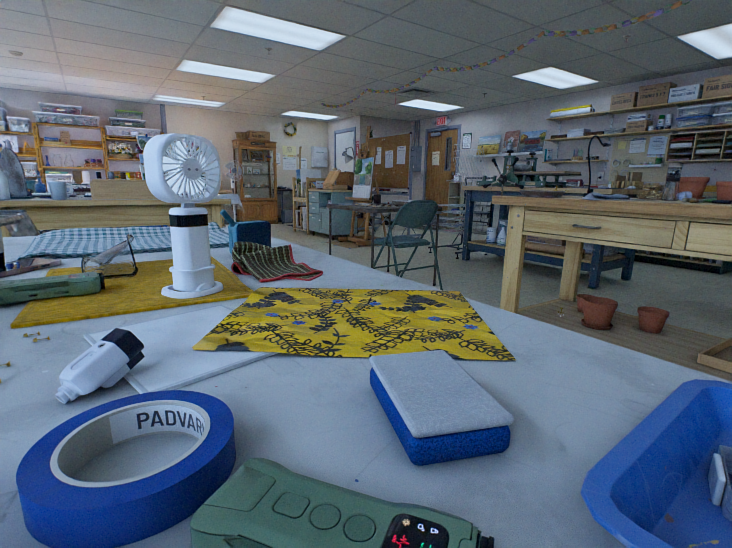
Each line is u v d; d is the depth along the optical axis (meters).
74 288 0.583
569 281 2.364
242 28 3.780
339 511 0.185
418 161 8.998
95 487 0.197
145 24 3.706
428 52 4.371
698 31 3.631
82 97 6.990
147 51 4.491
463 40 3.989
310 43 4.160
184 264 0.588
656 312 1.919
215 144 8.272
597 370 0.387
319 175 7.418
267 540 0.170
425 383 0.296
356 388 0.345
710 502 0.220
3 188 1.945
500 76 5.277
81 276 0.599
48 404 0.312
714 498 0.218
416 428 0.242
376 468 0.249
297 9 3.339
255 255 0.793
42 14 3.514
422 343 0.443
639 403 0.329
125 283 0.664
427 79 5.496
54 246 0.946
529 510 0.218
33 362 0.383
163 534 0.199
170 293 0.586
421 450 0.244
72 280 0.582
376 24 3.628
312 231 7.027
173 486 0.201
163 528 0.201
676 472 0.231
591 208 1.622
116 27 3.792
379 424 0.294
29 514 0.193
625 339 1.782
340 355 0.406
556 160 6.218
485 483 0.238
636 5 3.148
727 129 4.685
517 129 6.963
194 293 0.588
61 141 6.906
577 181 5.811
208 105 7.668
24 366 0.374
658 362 0.407
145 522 0.195
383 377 0.306
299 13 3.418
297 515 0.181
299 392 0.337
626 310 3.044
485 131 7.522
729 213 1.270
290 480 0.202
